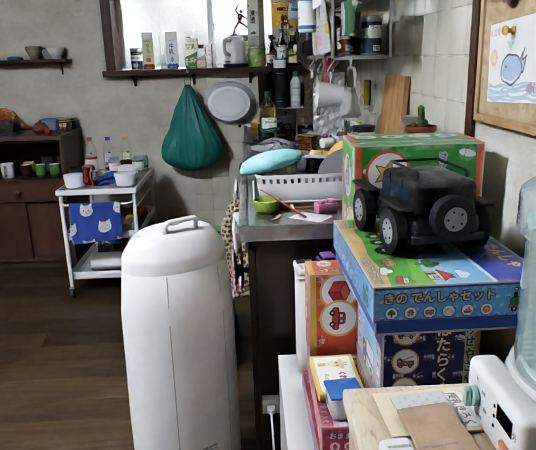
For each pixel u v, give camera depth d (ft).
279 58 12.304
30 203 11.883
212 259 5.050
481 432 2.203
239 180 13.277
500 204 4.238
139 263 4.793
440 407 2.286
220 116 12.488
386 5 7.450
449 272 3.044
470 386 2.204
